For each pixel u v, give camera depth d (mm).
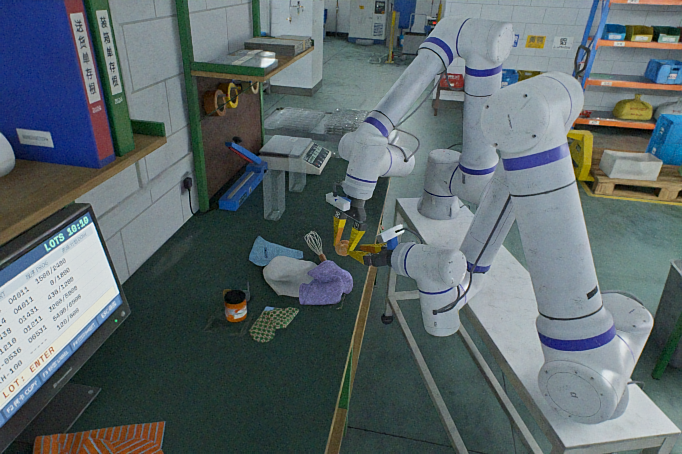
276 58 2103
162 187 1790
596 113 6528
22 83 882
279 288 1593
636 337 1135
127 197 1566
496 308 1627
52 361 1052
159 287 1597
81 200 1365
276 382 1257
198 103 1891
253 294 1584
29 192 836
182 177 1934
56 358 1062
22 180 878
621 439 1196
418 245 1318
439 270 1225
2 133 941
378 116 1635
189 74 1805
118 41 1416
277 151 2483
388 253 1386
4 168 856
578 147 4821
